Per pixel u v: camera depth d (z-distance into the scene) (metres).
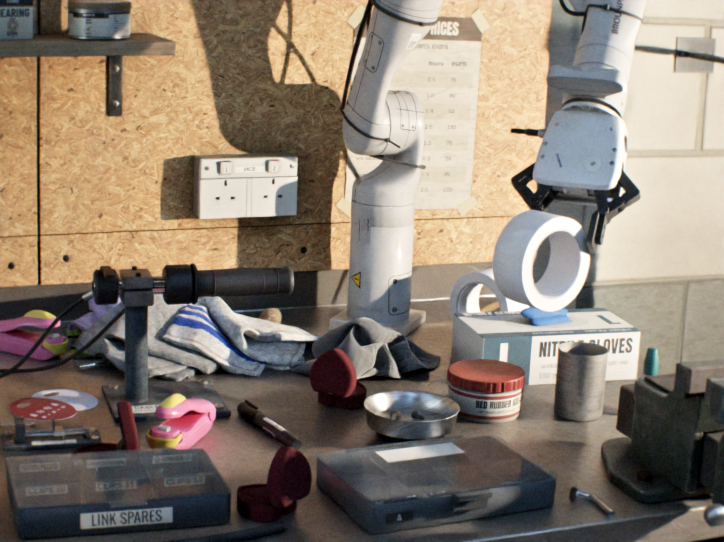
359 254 2.065
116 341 1.861
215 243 2.116
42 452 1.567
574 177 1.635
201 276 1.709
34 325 1.885
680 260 2.467
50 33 1.954
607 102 1.658
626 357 1.901
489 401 1.712
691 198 2.445
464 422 1.724
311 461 1.580
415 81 2.167
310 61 2.101
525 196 1.657
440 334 2.093
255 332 1.903
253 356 1.886
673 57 2.366
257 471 1.544
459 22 2.170
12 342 1.906
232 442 1.627
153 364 1.836
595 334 1.881
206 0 2.023
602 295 2.425
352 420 1.717
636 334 1.897
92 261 2.054
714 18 2.378
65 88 1.980
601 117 1.657
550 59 2.282
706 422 1.462
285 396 1.793
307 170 2.140
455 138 2.213
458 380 1.724
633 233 2.418
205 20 2.029
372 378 1.878
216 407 1.710
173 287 1.689
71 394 1.761
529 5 2.207
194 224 2.097
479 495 1.412
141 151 2.042
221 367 1.884
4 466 1.520
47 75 1.967
